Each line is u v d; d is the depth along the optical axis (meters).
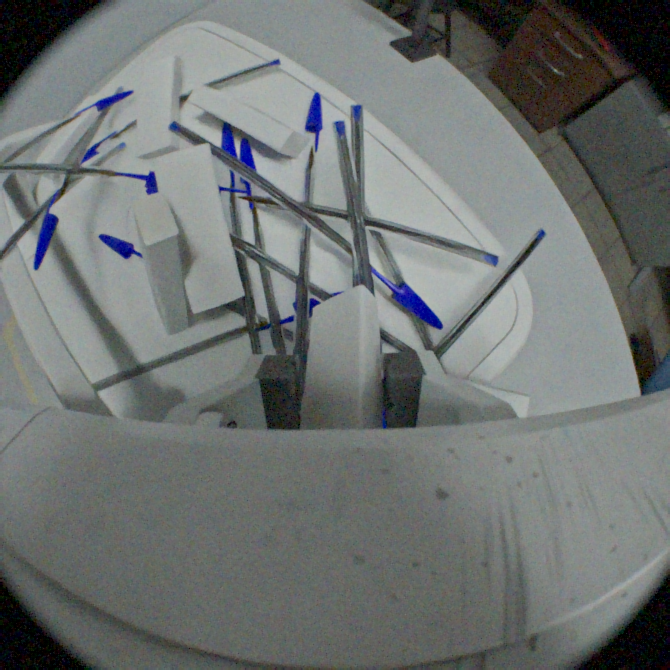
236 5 0.364
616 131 0.753
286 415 0.088
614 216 1.169
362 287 0.115
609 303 0.416
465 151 0.399
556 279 0.416
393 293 0.137
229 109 0.118
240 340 0.152
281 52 0.384
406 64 0.383
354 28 0.374
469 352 0.151
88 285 0.151
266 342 0.152
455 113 0.392
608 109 0.700
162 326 0.152
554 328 0.423
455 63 1.134
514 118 1.162
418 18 0.286
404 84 0.389
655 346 1.259
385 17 0.368
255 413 0.084
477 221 0.144
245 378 0.083
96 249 0.148
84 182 0.144
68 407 0.082
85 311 0.152
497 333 0.150
